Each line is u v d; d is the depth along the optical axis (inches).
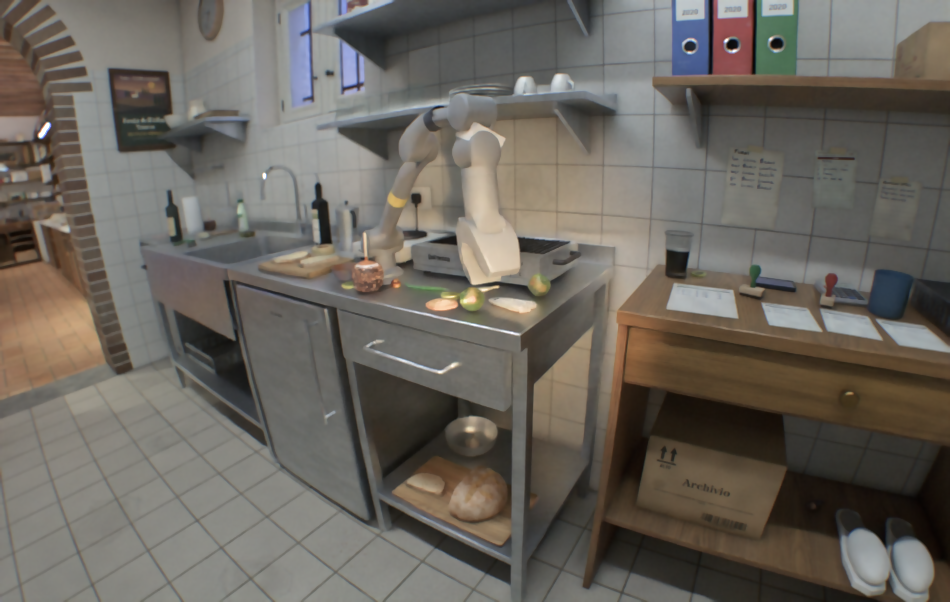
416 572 47.54
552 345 41.04
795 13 25.31
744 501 35.34
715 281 40.51
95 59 77.92
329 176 73.53
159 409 80.22
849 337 25.97
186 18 90.55
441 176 60.62
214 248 74.01
